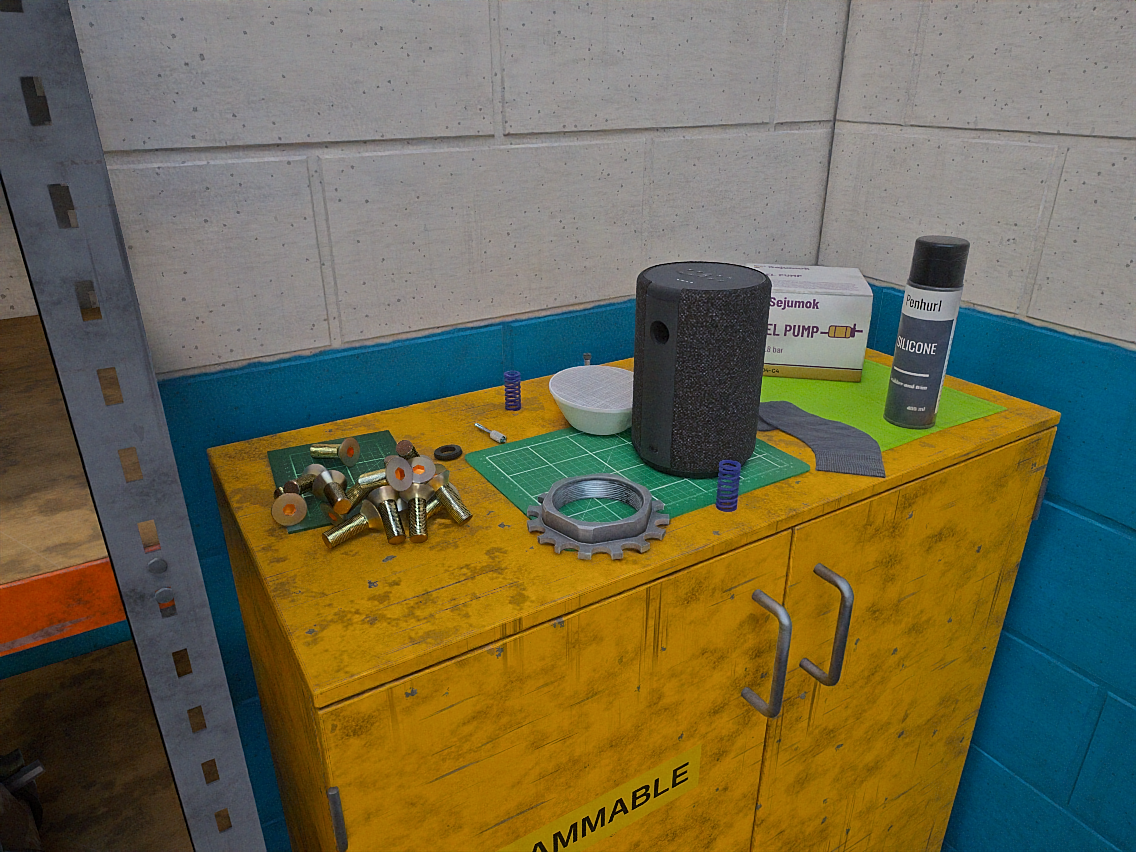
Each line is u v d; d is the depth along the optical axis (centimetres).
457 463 83.0
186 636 39.9
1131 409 95.2
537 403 98.0
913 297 85.7
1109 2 88.1
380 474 69.3
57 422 50.9
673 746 76.7
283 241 86.1
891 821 111.9
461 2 87.1
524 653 61.4
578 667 65.3
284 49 79.7
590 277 109.0
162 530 37.4
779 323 102.8
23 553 37.0
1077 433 101.3
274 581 63.8
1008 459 92.2
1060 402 102.3
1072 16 91.5
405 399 100.6
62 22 28.9
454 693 59.0
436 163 92.0
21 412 52.4
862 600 85.9
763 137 116.4
